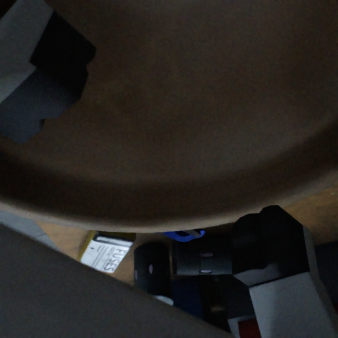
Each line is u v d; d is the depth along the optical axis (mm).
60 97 65
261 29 246
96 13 252
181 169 248
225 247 443
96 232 415
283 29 239
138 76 259
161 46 262
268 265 104
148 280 430
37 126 71
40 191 220
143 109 256
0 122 70
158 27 261
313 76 230
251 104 248
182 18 260
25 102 66
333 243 497
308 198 432
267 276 109
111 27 256
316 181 217
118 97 255
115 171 243
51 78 62
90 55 72
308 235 114
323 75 226
